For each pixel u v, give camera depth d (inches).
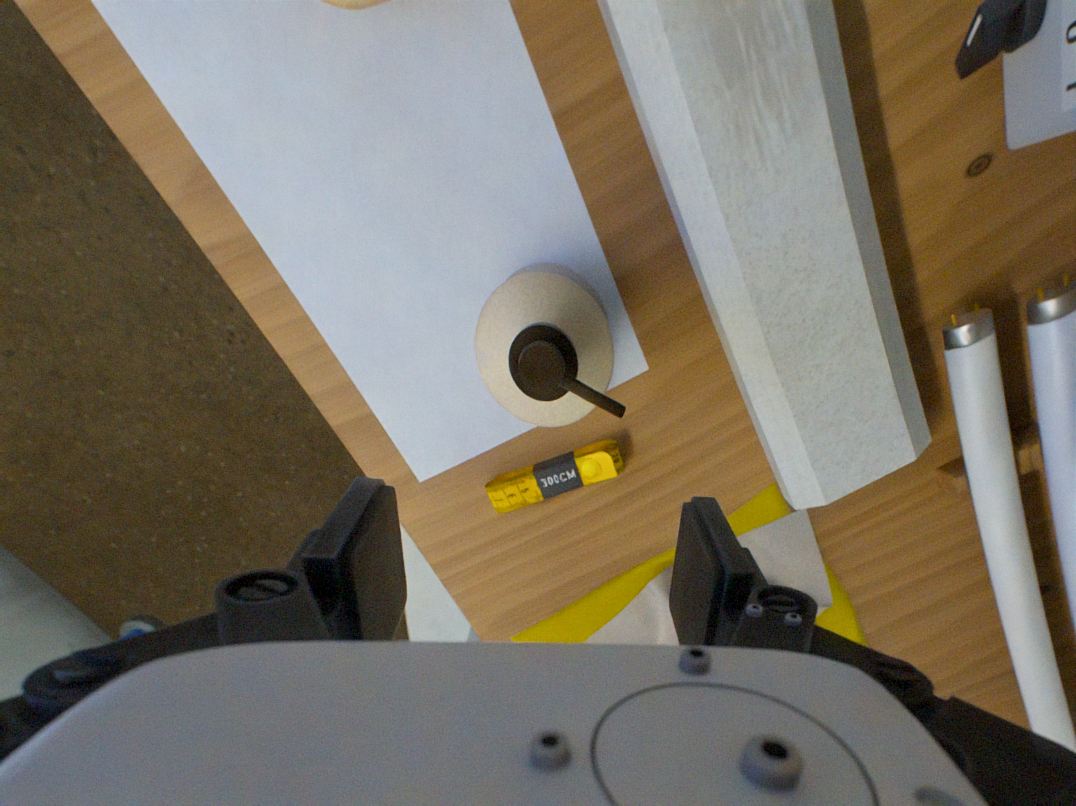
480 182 15.98
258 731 2.76
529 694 3.06
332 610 4.53
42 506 52.90
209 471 52.28
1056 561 21.47
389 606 5.67
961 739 4.10
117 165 44.52
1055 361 17.28
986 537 19.56
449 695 3.02
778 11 13.78
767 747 2.70
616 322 17.36
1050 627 22.55
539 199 16.17
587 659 3.42
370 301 16.84
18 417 50.23
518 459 18.73
